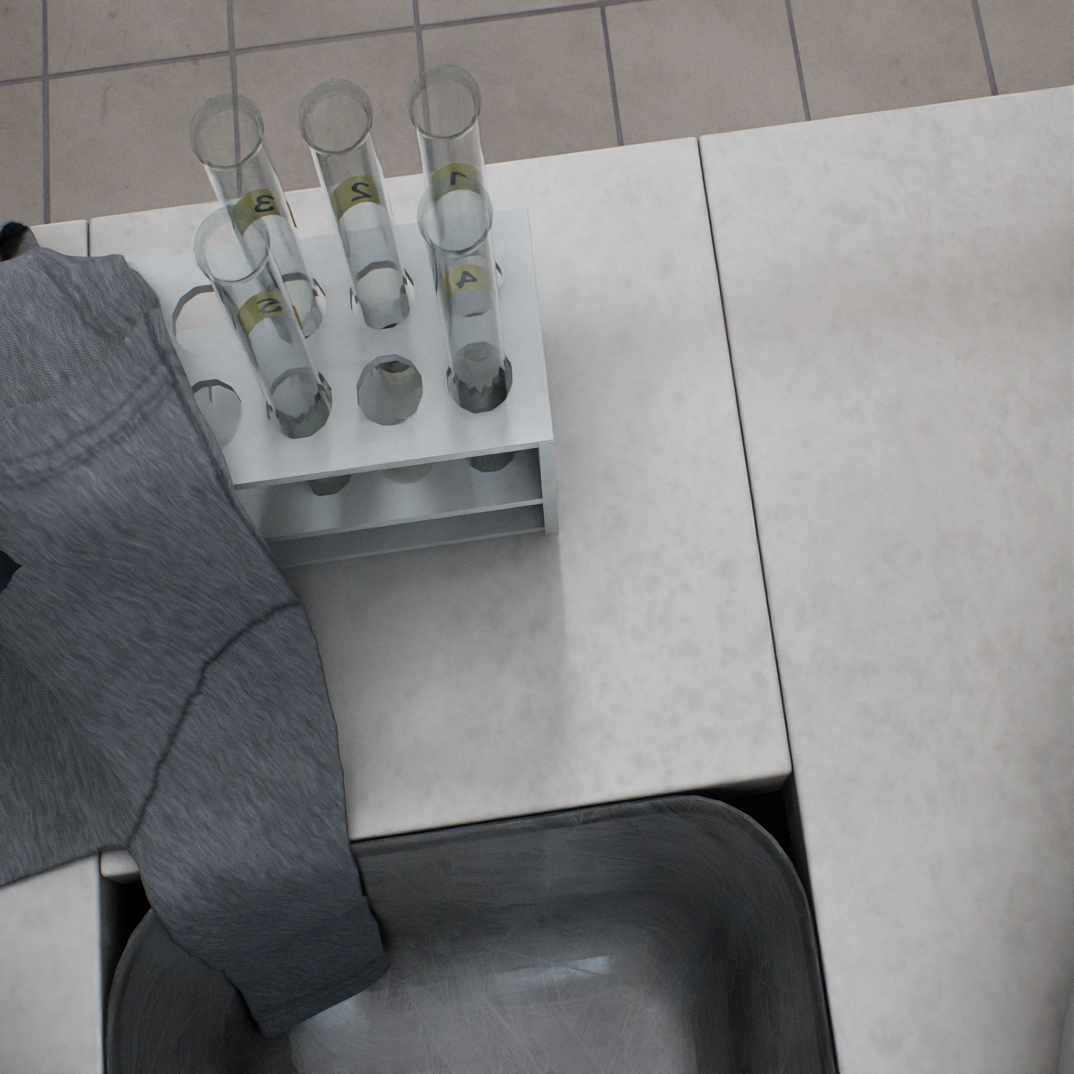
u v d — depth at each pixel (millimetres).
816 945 433
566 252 495
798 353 484
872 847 439
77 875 439
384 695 453
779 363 483
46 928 435
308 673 426
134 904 908
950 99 1545
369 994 574
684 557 465
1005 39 1565
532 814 446
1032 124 508
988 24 1570
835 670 454
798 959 443
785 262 494
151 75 1561
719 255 495
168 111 1549
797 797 445
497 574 464
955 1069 421
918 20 1573
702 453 475
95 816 440
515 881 509
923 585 462
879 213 498
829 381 481
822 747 448
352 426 401
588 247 496
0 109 1552
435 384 404
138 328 393
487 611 461
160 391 391
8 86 1560
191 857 435
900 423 477
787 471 473
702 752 448
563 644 457
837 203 500
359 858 444
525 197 501
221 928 455
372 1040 572
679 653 456
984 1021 425
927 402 479
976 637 457
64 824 441
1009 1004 426
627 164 505
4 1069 424
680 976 572
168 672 423
